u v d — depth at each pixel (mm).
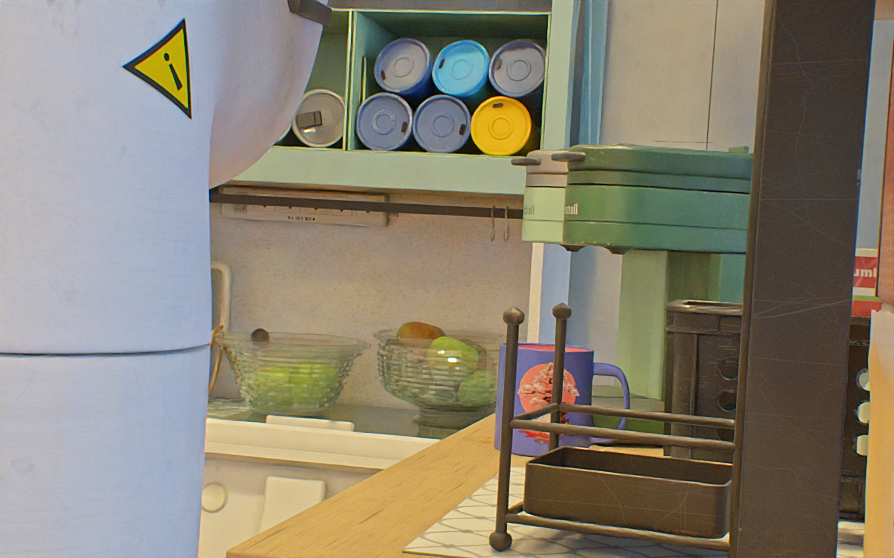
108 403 258
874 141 2159
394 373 2062
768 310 751
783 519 752
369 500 1051
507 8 2286
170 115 262
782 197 748
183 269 270
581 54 2260
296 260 2295
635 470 972
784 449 751
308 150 2003
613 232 1394
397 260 2255
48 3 245
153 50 257
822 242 744
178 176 265
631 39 2240
